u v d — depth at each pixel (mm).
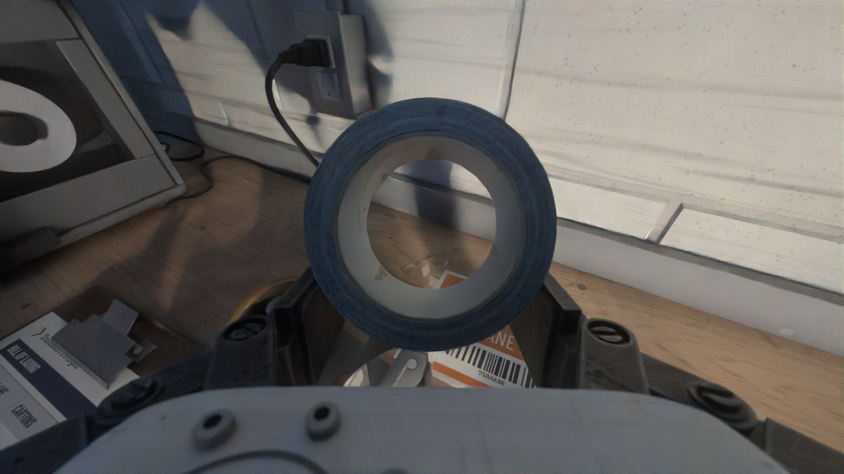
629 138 292
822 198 249
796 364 286
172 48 585
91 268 390
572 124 310
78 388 267
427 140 90
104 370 272
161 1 521
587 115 299
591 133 306
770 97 231
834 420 248
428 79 360
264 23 435
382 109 84
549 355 84
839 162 232
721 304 319
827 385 270
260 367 60
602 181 333
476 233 436
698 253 322
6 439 236
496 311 90
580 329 74
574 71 283
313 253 90
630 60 259
